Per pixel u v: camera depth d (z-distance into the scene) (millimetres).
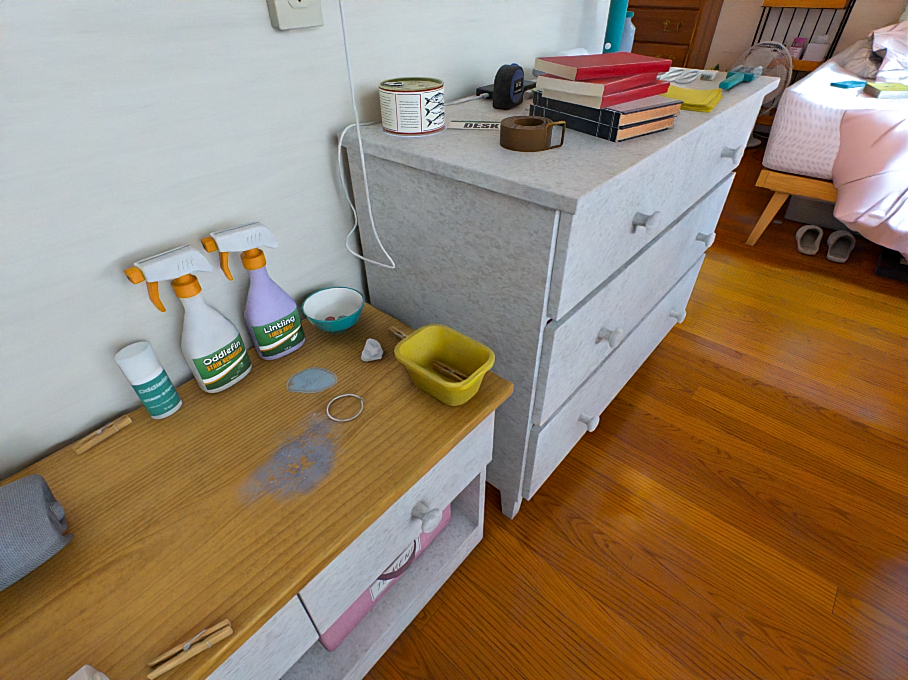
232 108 646
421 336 723
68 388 634
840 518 1073
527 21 1030
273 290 713
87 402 660
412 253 798
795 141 1791
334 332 807
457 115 823
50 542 485
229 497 569
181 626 457
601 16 1243
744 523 1066
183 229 662
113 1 510
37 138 509
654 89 733
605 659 860
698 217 1078
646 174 699
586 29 1215
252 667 520
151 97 571
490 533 1054
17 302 554
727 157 995
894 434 1261
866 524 1060
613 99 682
